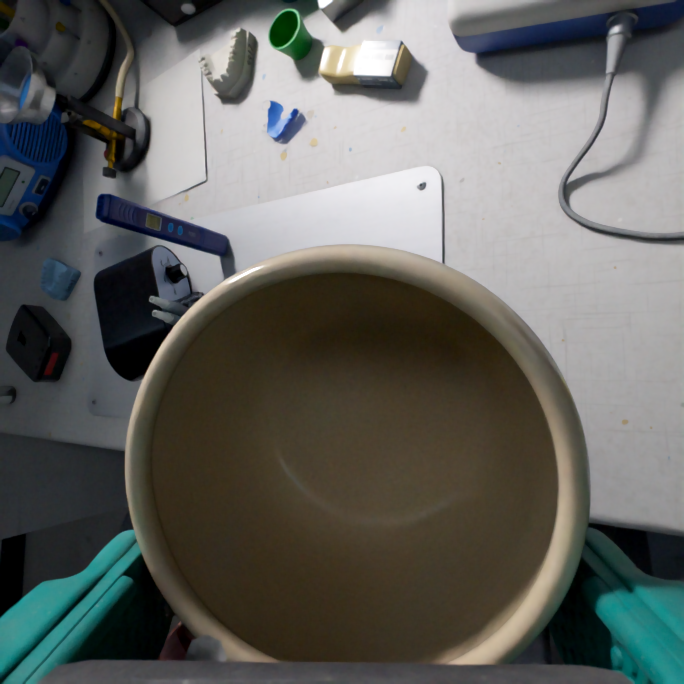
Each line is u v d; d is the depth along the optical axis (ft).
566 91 1.170
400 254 0.295
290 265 0.305
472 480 0.490
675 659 0.216
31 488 2.947
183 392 0.385
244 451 0.504
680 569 2.600
